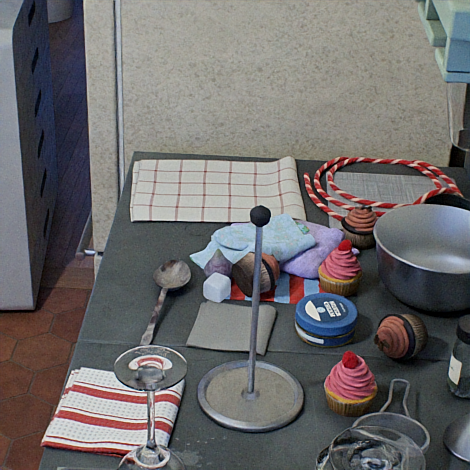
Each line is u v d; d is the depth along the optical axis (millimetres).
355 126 1902
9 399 2657
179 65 1857
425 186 1790
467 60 682
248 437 1207
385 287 1504
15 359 2806
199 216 1661
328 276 1462
